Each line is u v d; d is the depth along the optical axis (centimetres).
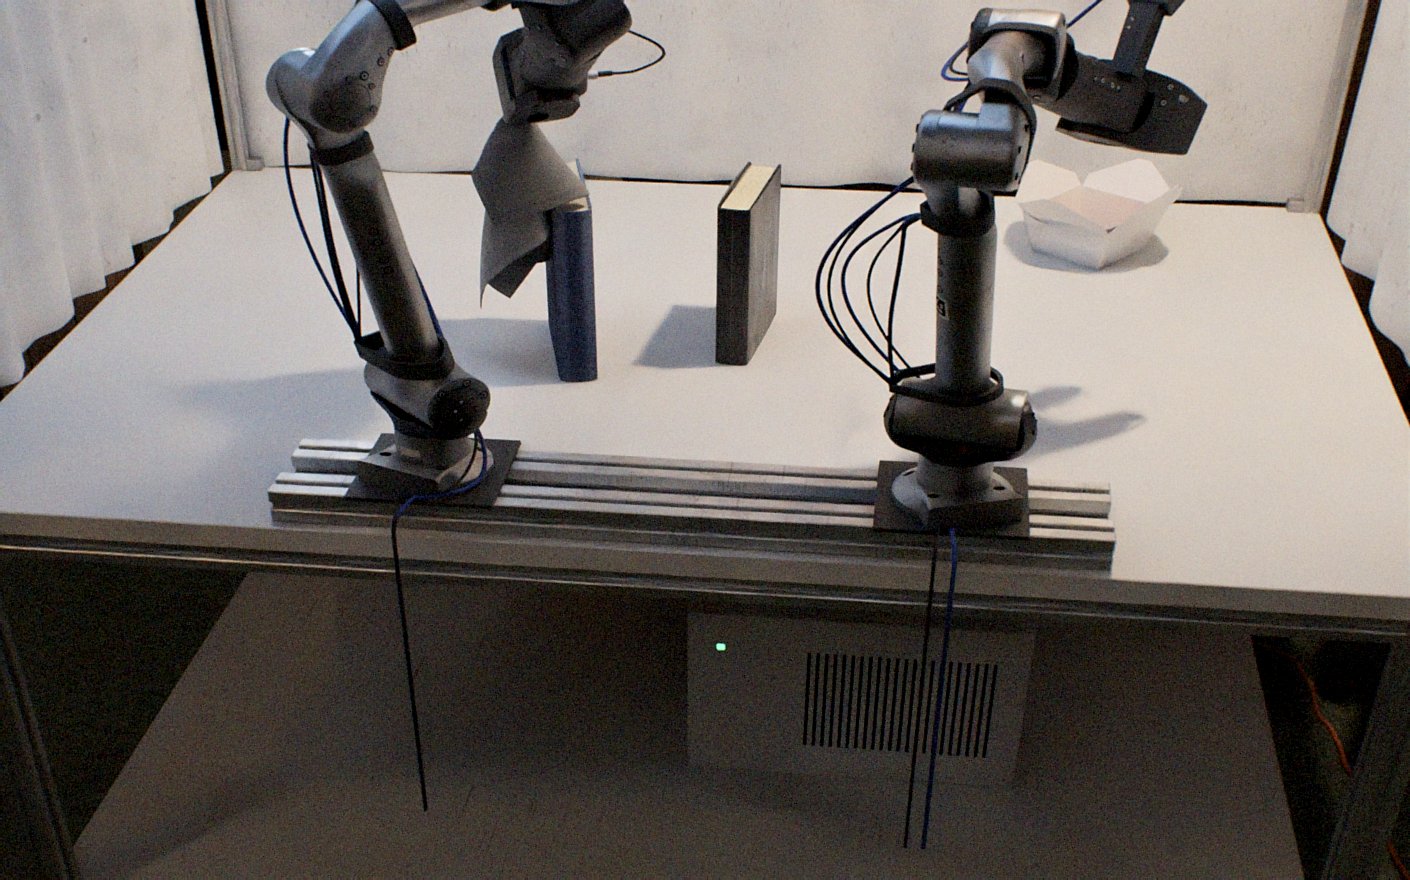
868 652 225.2
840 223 245.7
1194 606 170.8
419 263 234.3
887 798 234.3
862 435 194.2
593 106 255.3
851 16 243.7
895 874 222.0
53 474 187.3
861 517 173.6
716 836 228.1
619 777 238.1
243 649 263.1
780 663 227.9
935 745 178.0
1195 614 173.7
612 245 239.3
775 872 222.4
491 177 190.8
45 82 210.4
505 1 155.7
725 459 189.8
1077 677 256.8
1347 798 188.0
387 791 235.7
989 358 161.4
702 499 175.5
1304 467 188.1
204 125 257.2
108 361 209.9
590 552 175.4
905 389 165.5
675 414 198.4
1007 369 207.7
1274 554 173.6
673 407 199.8
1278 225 244.8
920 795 234.8
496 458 181.4
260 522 179.1
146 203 239.0
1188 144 180.8
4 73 200.2
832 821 230.5
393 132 259.5
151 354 211.5
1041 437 193.8
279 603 273.3
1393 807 184.0
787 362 209.4
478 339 214.8
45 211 211.6
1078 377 205.9
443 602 273.5
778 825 229.8
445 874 222.2
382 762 240.8
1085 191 241.3
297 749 243.2
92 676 293.0
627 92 253.2
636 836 228.1
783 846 226.4
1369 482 185.4
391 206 160.0
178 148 248.3
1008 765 233.5
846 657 226.1
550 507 174.4
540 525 175.7
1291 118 244.7
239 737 245.5
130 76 229.7
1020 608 175.0
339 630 267.2
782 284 228.3
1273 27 238.0
